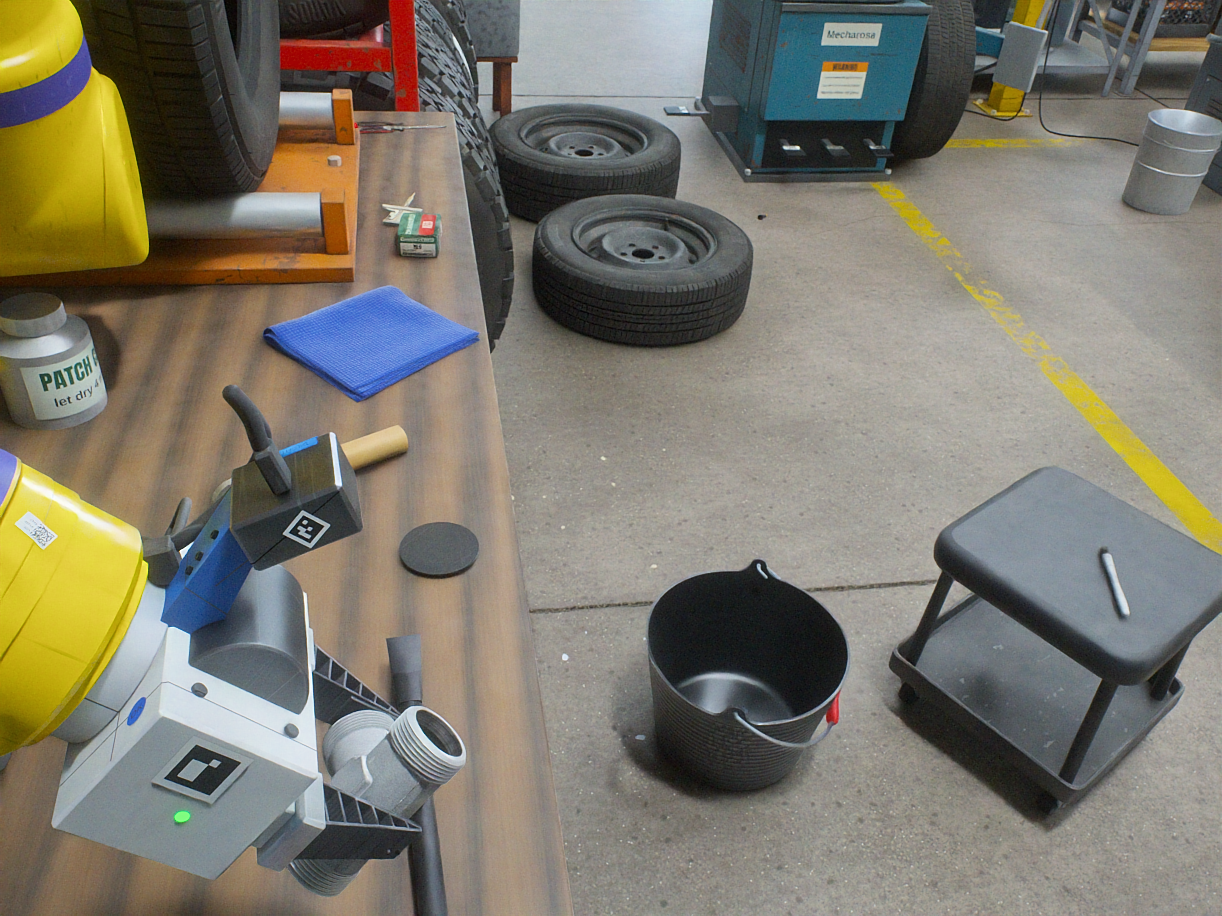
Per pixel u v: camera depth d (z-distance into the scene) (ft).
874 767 5.855
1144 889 5.379
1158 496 8.055
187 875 2.022
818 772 5.802
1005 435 8.585
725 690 6.203
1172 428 8.832
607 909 5.083
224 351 3.500
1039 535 5.506
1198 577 5.325
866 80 11.886
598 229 10.115
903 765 5.880
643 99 14.705
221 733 1.233
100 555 1.235
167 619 1.305
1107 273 11.159
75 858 2.036
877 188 12.653
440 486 3.008
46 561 1.177
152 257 3.849
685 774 5.731
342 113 4.750
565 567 6.978
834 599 6.907
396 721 1.540
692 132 13.782
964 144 14.075
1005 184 13.014
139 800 1.242
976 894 5.285
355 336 3.597
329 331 3.600
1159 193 12.410
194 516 2.837
